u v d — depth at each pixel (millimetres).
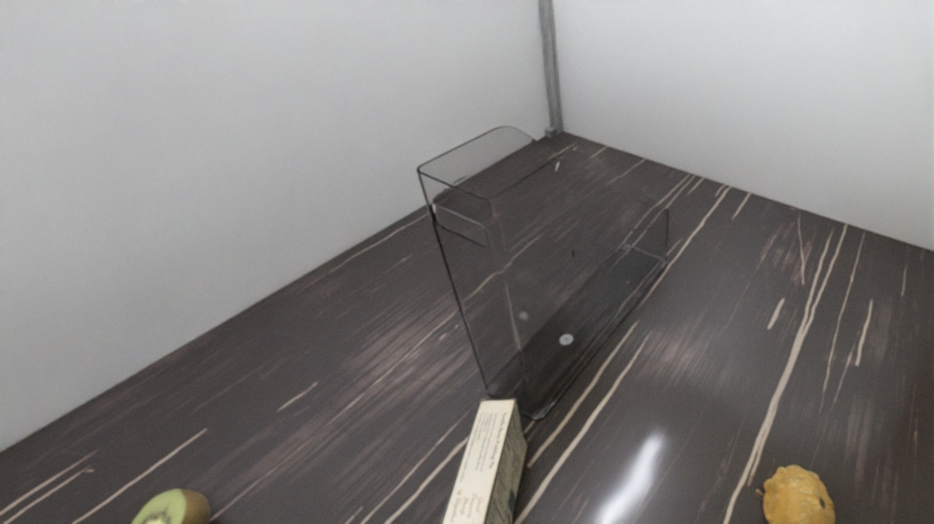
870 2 697
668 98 904
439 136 767
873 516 453
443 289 629
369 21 613
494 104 861
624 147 1000
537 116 980
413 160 732
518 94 912
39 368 399
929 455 514
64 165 388
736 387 562
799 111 815
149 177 445
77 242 406
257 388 476
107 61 398
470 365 540
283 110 544
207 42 462
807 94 797
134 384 457
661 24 840
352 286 611
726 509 445
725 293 693
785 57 783
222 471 406
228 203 514
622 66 911
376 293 607
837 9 719
